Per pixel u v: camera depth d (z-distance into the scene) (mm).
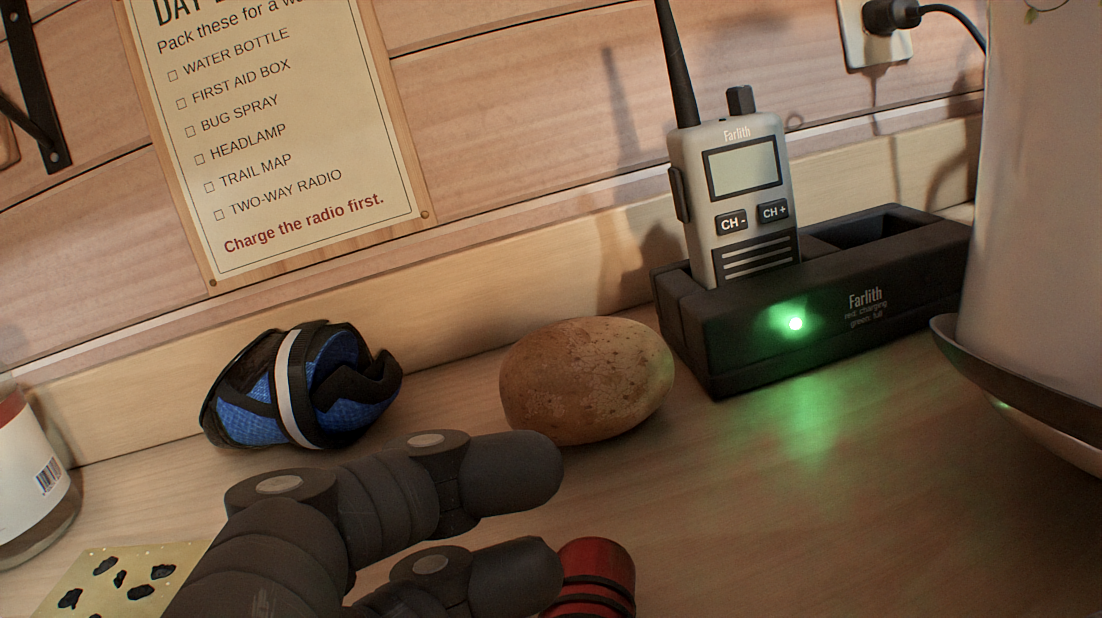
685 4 392
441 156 403
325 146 379
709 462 255
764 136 289
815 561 186
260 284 416
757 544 203
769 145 289
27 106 338
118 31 341
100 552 279
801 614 168
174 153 364
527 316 427
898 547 178
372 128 380
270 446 376
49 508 311
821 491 217
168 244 392
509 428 327
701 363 297
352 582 108
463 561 128
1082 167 103
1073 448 111
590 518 243
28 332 392
